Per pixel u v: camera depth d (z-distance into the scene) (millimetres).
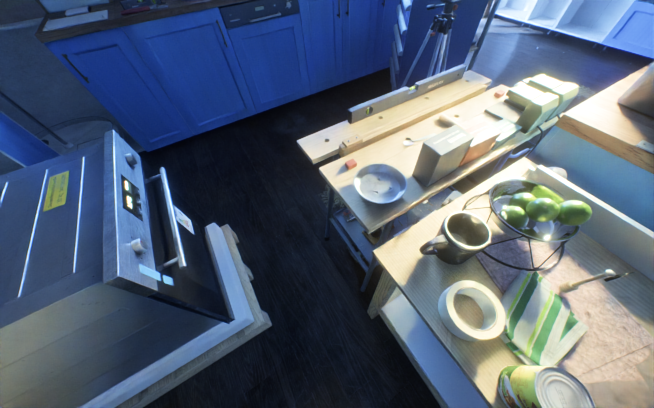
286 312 1214
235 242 1451
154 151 2039
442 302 464
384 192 630
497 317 426
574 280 501
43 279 479
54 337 512
